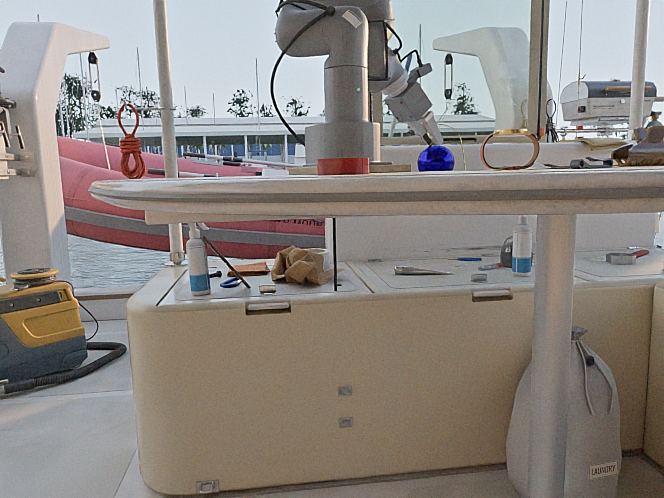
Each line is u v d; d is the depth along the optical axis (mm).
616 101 2675
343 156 875
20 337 1762
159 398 1096
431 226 1568
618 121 2707
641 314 1208
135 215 2714
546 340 829
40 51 2343
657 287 1176
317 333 1111
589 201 344
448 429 1185
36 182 2251
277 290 1180
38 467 1268
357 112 889
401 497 1119
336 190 381
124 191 519
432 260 1519
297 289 1185
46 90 2321
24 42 2366
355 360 1131
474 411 1187
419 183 366
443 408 1176
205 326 1077
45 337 1824
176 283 1296
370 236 1547
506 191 349
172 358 1079
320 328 1111
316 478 1160
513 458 1096
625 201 342
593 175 345
